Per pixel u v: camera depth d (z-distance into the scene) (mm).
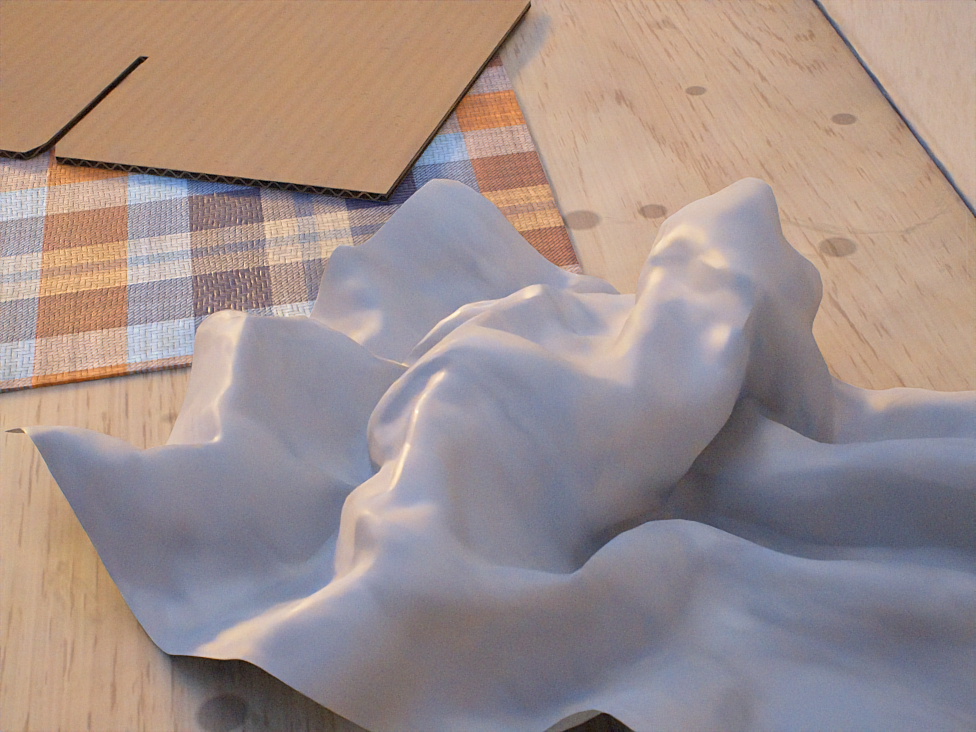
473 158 623
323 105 654
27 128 656
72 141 645
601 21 707
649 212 588
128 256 586
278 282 567
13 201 620
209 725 417
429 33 697
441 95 655
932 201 582
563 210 593
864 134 621
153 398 523
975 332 522
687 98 651
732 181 601
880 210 580
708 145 622
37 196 622
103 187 624
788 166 606
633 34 696
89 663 437
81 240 596
